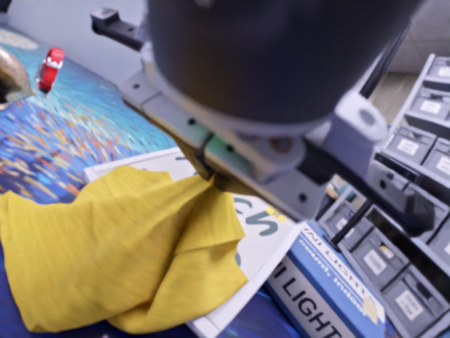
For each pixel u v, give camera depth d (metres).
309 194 0.063
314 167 0.059
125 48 0.560
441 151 0.708
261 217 0.223
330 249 0.290
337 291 0.182
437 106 0.786
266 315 0.180
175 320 0.091
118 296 0.086
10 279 0.066
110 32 0.073
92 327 0.086
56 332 0.068
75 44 0.517
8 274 0.067
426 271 0.791
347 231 0.512
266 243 0.192
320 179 0.062
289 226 0.225
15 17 0.402
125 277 0.092
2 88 0.144
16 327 0.053
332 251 0.288
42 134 0.191
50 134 0.203
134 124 0.416
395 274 0.676
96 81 0.504
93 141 0.260
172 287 0.097
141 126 0.433
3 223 0.085
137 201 0.130
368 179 0.057
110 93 0.492
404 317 0.523
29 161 0.149
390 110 1.619
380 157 0.503
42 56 0.386
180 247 0.113
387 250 0.824
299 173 0.066
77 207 0.121
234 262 0.159
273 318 0.180
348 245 0.995
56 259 0.094
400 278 0.639
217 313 0.120
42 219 0.109
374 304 0.201
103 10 0.070
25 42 0.382
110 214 0.123
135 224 0.115
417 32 0.987
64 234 0.109
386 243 0.799
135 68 0.594
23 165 0.140
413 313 0.500
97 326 0.088
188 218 0.138
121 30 0.071
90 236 0.111
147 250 0.106
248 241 0.187
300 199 0.062
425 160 0.814
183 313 0.094
